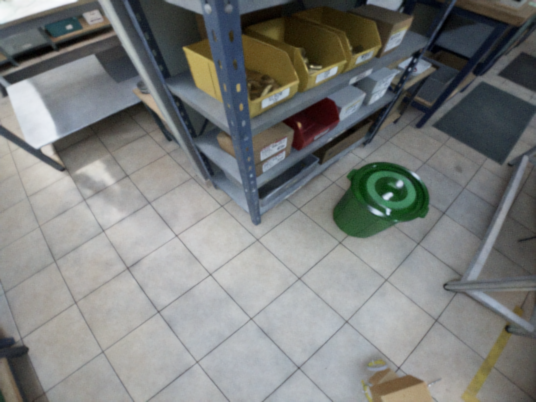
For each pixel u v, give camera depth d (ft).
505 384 2.607
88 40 8.078
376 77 2.993
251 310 3.204
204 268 3.531
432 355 2.845
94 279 3.394
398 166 3.041
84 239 3.751
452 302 3.216
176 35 1.904
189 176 4.474
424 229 3.874
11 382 2.306
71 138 5.085
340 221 3.649
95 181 4.412
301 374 2.765
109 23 8.010
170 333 3.020
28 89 5.046
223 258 3.617
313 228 3.897
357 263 3.572
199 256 3.630
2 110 5.770
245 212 4.058
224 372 2.775
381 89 3.239
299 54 1.637
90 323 3.050
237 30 0.982
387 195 2.784
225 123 1.731
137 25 1.535
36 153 3.915
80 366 2.748
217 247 3.713
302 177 3.867
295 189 3.832
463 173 4.544
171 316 3.142
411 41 2.589
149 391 2.630
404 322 3.089
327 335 3.021
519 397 2.513
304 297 3.301
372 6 2.239
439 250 3.665
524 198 4.213
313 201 4.180
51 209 4.061
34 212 4.022
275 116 1.774
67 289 3.298
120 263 3.543
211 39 1.021
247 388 2.678
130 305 3.207
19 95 4.919
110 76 5.222
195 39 2.045
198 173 4.130
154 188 4.323
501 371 2.693
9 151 4.892
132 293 3.301
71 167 4.610
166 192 4.277
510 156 4.832
